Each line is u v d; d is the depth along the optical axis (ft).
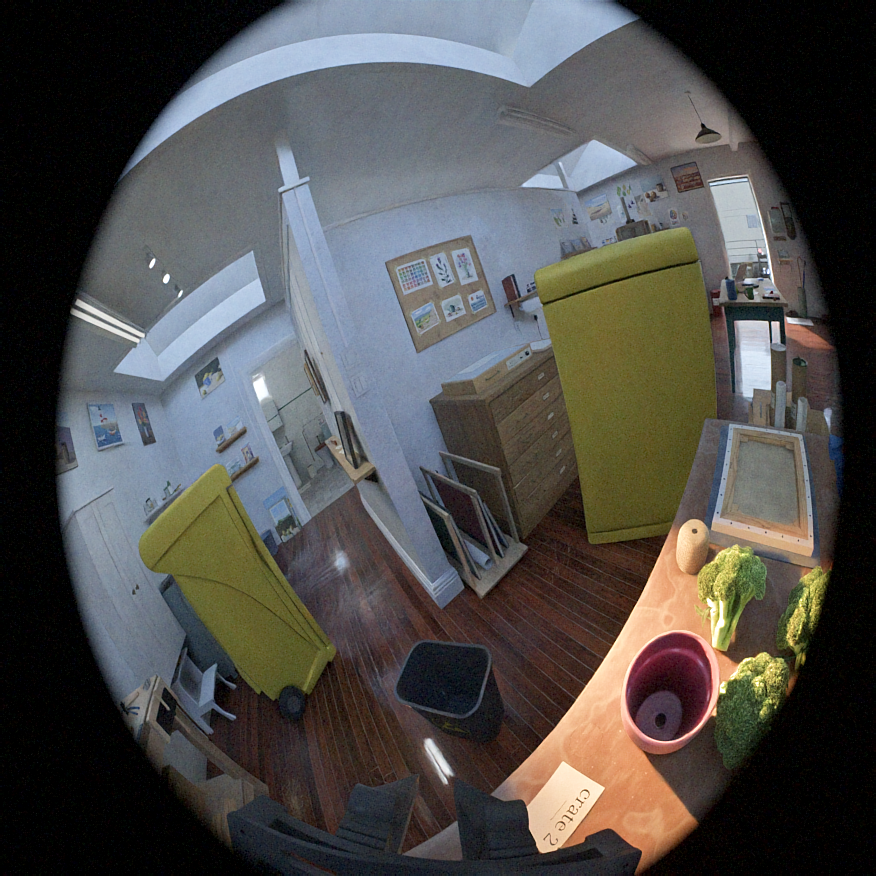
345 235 5.860
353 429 5.359
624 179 12.389
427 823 2.122
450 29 2.925
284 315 11.570
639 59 2.428
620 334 3.495
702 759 0.474
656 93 3.662
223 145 2.338
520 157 8.674
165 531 2.775
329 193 6.229
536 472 6.211
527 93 4.591
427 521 5.289
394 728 3.592
